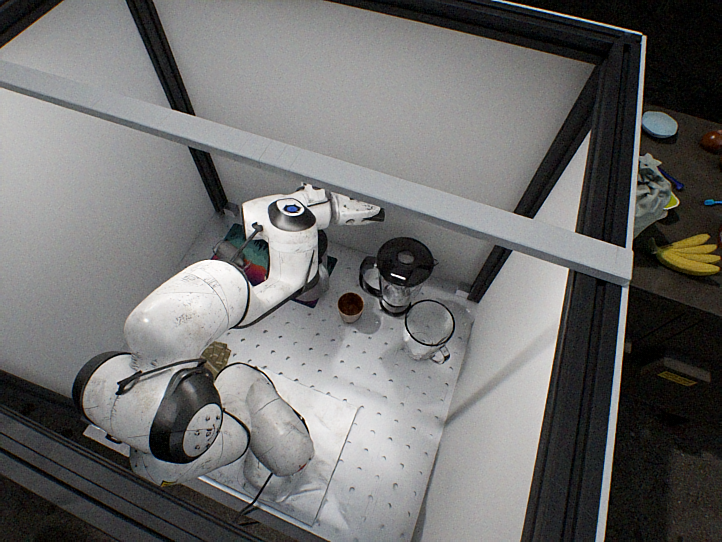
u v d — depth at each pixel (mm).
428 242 1266
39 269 919
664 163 1348
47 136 832
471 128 877
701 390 1470
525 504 456
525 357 651
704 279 1139
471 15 656
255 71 972
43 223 890
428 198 444
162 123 497
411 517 1072
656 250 1108
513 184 957
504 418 646
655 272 1149
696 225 1228
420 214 440
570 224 661
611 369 371
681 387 1384
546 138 828
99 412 529
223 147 478
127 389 523
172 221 1319
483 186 998
